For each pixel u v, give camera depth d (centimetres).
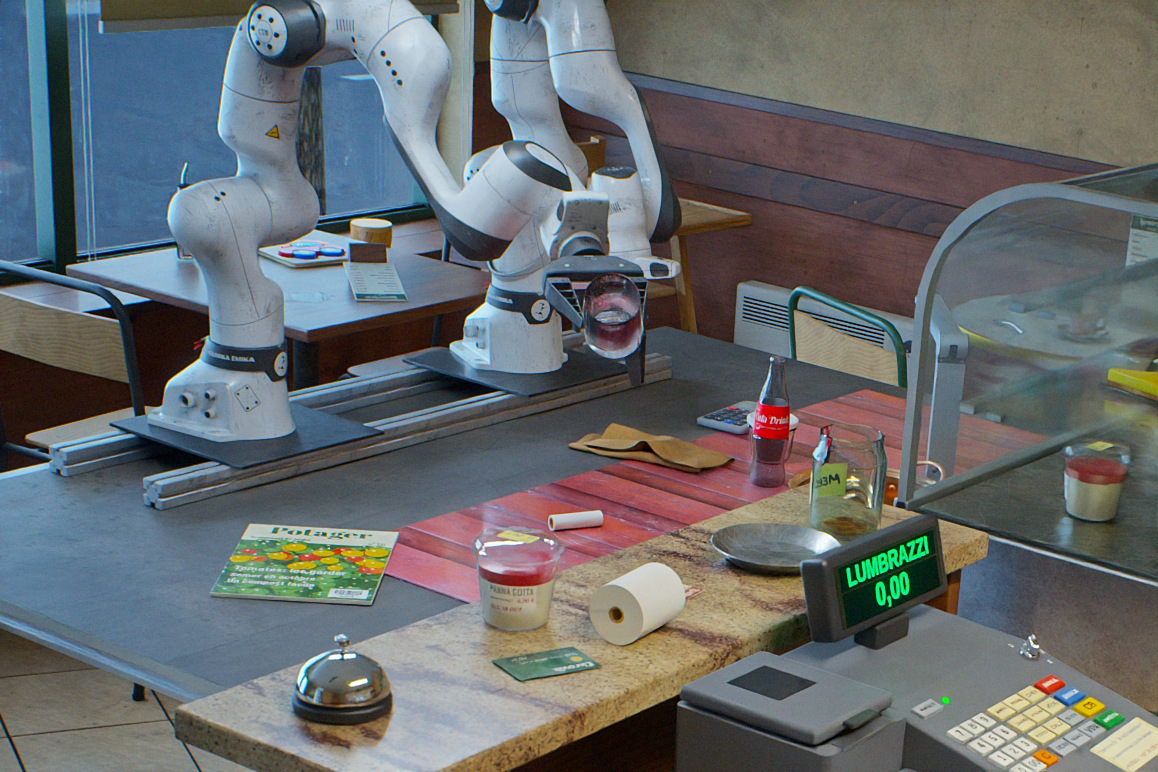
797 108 596.8
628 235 376.1
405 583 321.2
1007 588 274.0
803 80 594.4
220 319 354.1
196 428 358.9
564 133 401.4
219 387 356.7
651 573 224.2
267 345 356.8
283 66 330.1
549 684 211.7
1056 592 270.5
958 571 265.0
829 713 208.9
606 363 421.4
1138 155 551.0
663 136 622.2
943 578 237.0
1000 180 572.1
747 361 450.8
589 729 208.8
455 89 617.1
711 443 396.4
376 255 509.1
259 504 346.0
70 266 495.0
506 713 204.7
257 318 354.2
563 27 376.9
